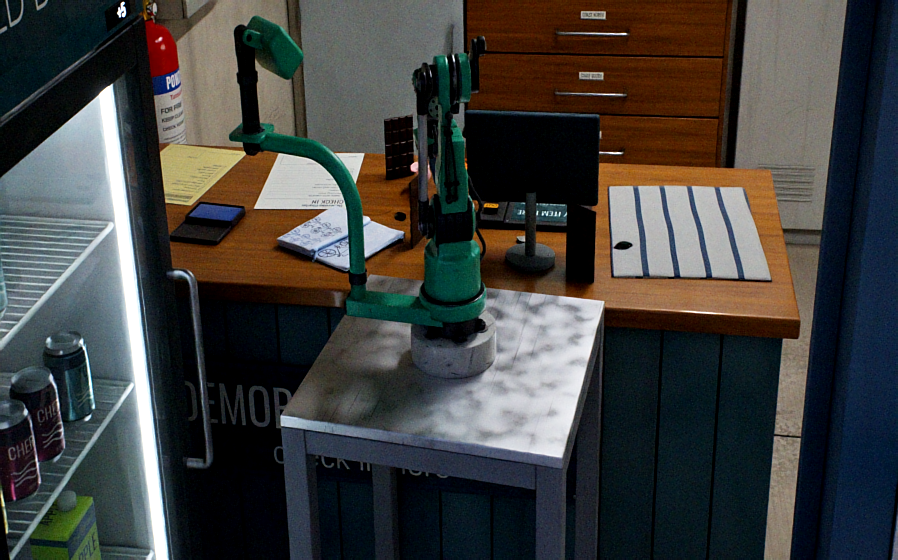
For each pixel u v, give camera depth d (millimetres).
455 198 1836
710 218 2471
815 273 4504
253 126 1913
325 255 2359
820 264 816
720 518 2343
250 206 2592
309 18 4527
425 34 4470
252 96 1897
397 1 4444
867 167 753
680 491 2338
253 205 2596
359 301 1929
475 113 2242
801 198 4628
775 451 3563
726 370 2230
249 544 2568
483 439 1763
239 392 2426
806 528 886
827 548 843
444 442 1766
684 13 4280
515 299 2125
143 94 1799
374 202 2593
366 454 1814
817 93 4478
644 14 4305
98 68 1650
